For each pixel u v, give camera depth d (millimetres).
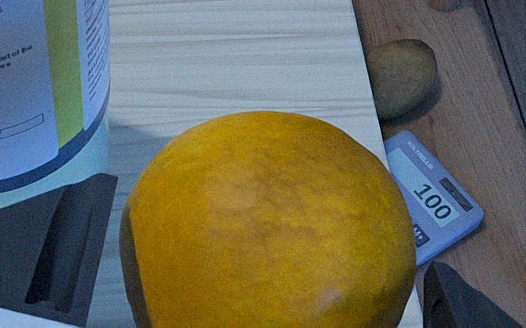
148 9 497
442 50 898
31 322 158
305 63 489
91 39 324
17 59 295
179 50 485
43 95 318
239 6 504
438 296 219
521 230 805
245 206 204
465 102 869
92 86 344
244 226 203
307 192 206
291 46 494
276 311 202
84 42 319
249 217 204
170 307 209
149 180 219
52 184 365
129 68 476
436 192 792
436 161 808
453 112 862
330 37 499
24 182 351
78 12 304
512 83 1472
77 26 308
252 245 202
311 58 491
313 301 203
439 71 885
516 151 846
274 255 202
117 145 452
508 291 773
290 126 219
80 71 327
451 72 886
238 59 486
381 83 811
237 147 213
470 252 789
